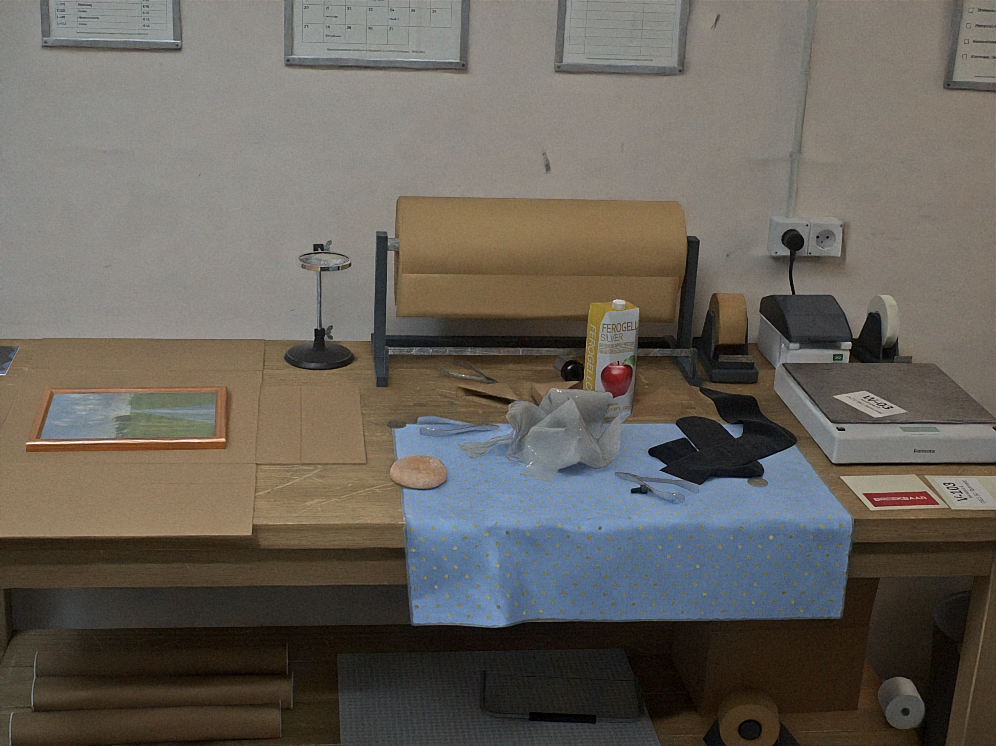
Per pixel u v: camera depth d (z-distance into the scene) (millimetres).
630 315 2581
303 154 2831
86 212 2819
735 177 2942
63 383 2660
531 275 2730
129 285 2874
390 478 2359
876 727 2839
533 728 2785
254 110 2793
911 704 2821
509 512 2260
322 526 2203
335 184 2856
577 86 2848
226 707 2697
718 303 2851
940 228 3026
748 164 2937
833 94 2910
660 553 2272
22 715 2641
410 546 2221
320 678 2911
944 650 3076
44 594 3064
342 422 2552
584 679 2952
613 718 2805
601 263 2732
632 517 2263
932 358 3119
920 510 2338
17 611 3069
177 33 2721
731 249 2990
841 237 2963
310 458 2406
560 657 3031
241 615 3130
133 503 2223
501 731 2771
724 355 2804
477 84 2825
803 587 2322
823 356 2842
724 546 2282
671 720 2831
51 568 2220
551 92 2846
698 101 2884
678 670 2993
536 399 2695
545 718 2800
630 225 2738
